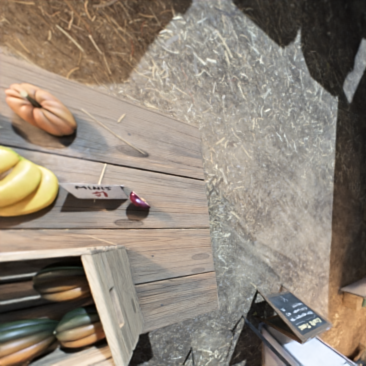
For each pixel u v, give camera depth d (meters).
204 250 0.602
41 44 0.792
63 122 0.340
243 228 1.642
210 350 1.602
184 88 1.174
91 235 0.416
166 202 0.508
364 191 3.262
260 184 1.696
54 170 0.366
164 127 0.478
